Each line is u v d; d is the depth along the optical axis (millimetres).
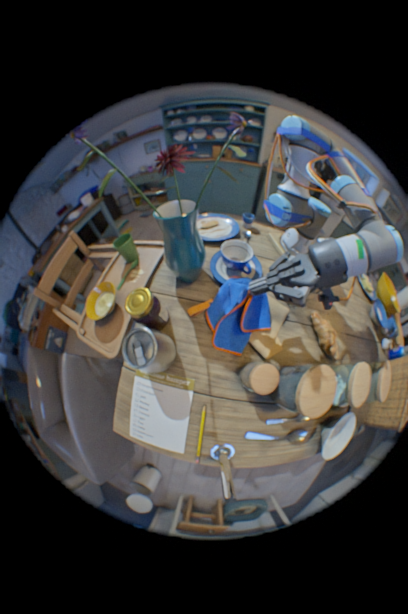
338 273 120
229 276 360
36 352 319
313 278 146
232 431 222
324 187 101
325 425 197
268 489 401
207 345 299
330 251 119
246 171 1030
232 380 270
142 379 264
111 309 304
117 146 638
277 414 233
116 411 226
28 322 552
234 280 336
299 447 181
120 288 364
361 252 88
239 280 321
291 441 190
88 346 982
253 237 442
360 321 316
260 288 219
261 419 231
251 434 213
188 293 348
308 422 212
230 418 236
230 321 301
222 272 360
